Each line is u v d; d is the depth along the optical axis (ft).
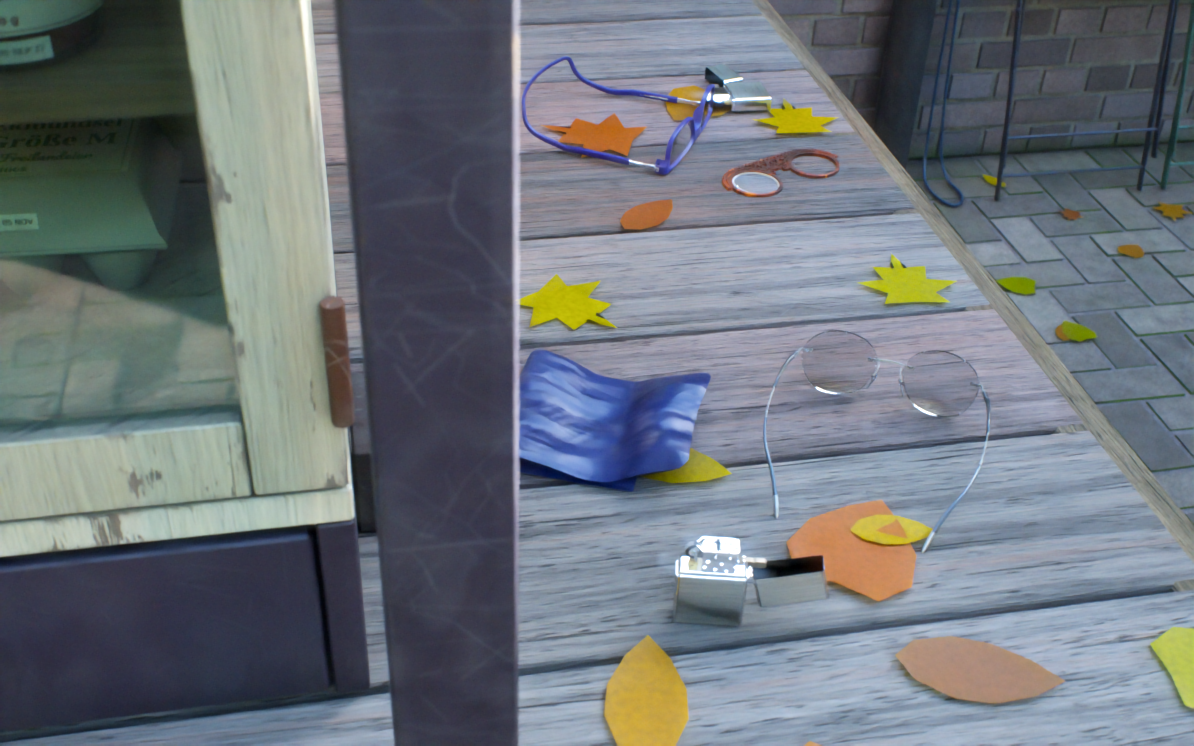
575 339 3.128
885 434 2.873
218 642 2.113
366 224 1.160
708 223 3.585
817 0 10.382
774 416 2.910
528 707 2.247
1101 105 11.466
